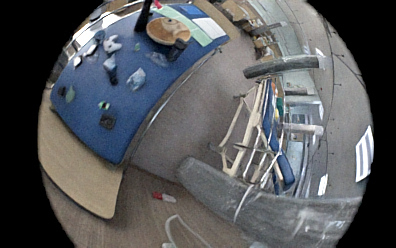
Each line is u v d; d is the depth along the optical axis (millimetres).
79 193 88
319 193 1099
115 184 329
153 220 397
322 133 1387
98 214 108
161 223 411
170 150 1334
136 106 447
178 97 1328
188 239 369
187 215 668
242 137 2470
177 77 583
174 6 334
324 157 1450
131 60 358
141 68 417
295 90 2535
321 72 952
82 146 266
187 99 1422
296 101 2649
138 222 304
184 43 380
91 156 305
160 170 1254
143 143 1090
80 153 218
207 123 1705
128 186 553
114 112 366
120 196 387
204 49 676
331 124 1056
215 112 1799
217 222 735
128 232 197
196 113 1547
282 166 702
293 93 2716
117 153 399
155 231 316
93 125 285
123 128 414
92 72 201
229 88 2009
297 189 4610
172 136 1337
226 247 369
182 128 1423
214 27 700
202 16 572
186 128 1464
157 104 1154
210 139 1780
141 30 294
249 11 1503
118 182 364
